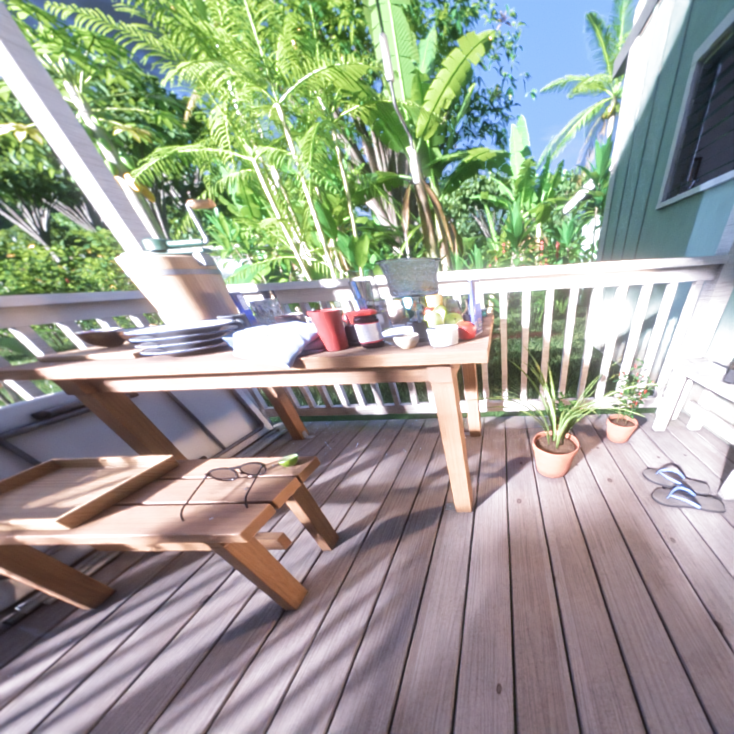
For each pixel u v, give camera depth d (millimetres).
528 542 974
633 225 2388
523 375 1589
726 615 739
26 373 745
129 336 832
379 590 852
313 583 881
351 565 939
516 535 1003
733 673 635
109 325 1170
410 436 1681
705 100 1663
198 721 610
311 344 719
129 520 605
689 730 560
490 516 1088
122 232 1225
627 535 977
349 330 772
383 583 879
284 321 773
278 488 676
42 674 708
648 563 881
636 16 2226
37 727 620
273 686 658
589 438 1554
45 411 961
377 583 869
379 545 995
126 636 772
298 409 1798
